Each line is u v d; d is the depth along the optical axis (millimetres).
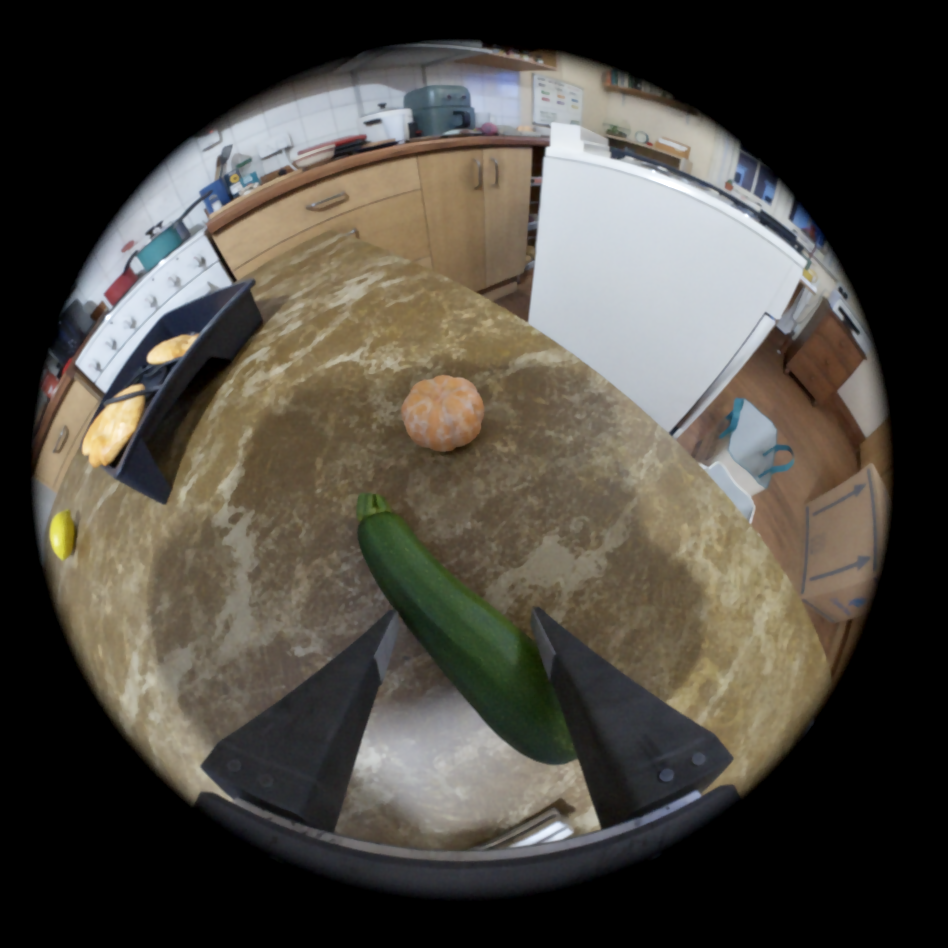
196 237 404
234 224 447
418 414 186
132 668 130
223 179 497
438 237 917
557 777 113
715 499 184
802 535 758
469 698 116
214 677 144
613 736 51
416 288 327
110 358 398
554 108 857
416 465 215
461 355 263
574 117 952
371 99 527
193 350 225
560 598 168
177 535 200
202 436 251
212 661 150
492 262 1180
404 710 142
